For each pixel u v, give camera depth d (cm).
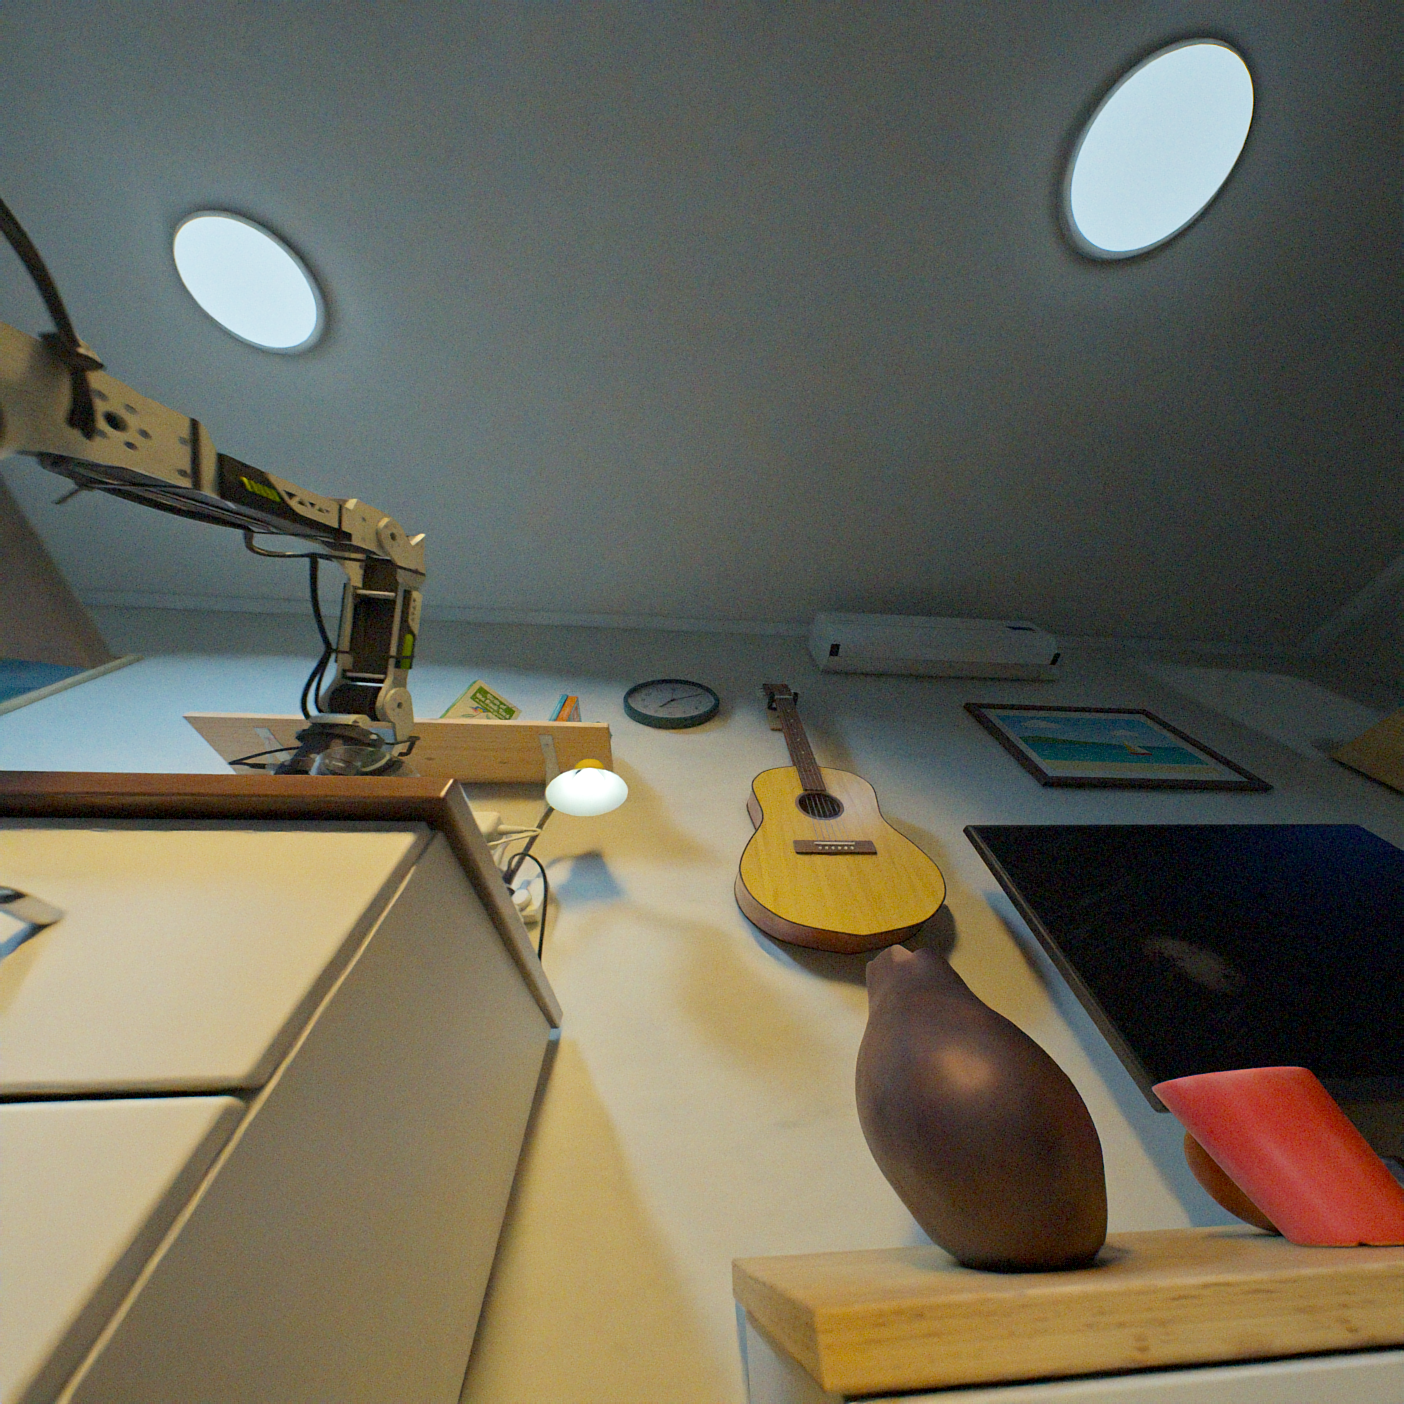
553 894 79.7
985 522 173.3
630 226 117.8
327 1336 21.1
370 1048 23.1
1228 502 171.8
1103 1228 28.2
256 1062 16.9
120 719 114.8
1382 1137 57.5
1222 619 207.5
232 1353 16.3
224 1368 16.0
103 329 127.0
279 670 141.8
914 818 102.7
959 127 109.0
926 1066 31.8
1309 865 76.6
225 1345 16.0
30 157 106.5
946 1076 30.8
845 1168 51.7
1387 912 69.0
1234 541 182.4
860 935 67.7
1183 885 71.7
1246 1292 22.4
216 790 26.1
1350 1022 54.9
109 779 26.3
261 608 181.0
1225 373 144.3
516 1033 45.8
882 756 123.1
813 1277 29.4
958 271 125.9
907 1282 25.7
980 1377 19.9
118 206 112.1
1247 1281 22.7
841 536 174.7
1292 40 102.5
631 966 69.8
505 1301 42.3
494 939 38.7
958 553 181.2
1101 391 146.2
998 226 120.4
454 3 95.3
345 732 50.5
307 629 170.0
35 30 95.5
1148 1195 51.4
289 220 114.7
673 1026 63.0
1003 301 130.5
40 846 24.1
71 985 18.5
